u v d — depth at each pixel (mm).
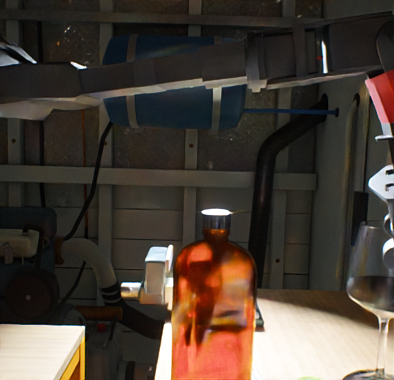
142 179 1886
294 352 656
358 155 1422
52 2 1882
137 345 1967
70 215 1977
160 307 1982
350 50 338
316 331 731
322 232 1798
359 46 336
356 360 637
